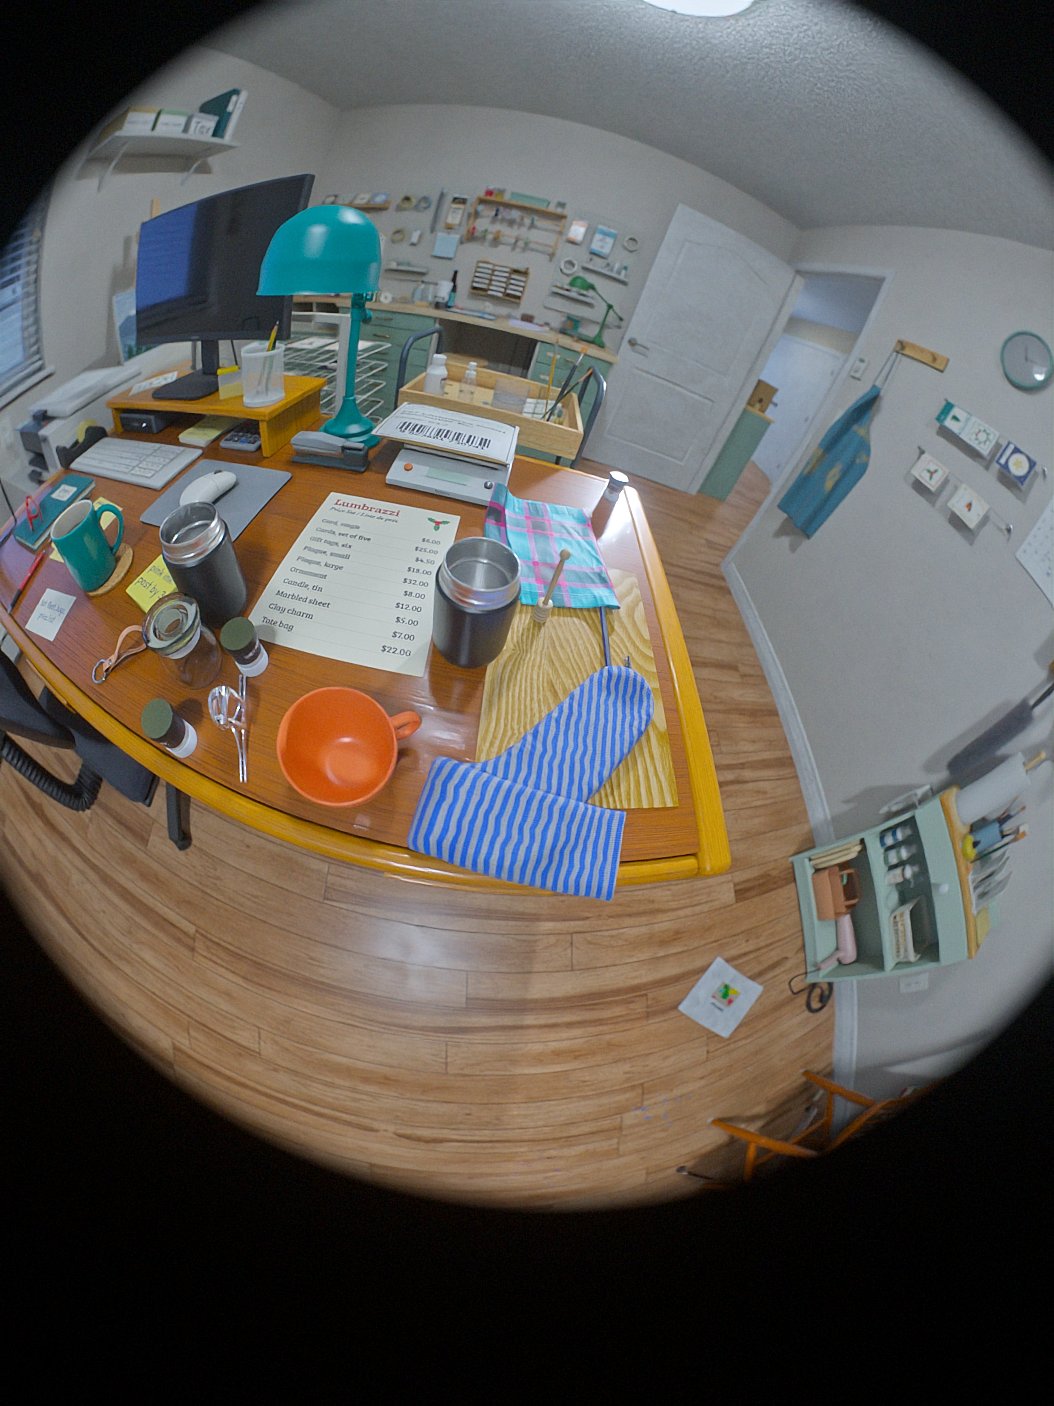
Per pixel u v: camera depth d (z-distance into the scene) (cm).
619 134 114.9
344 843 20.4
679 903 74.7
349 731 26.5
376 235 19.9
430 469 56.7
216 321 38.1
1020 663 42.8
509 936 60.3
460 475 57.9
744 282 172.3
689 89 52.7
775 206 132.7
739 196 138.0
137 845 30.9
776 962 57.2
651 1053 34.3
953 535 75.3
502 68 56.2
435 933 55.9
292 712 21.6
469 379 97.2
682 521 247.3
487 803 25.7
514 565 33.2
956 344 63.7
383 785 20.7
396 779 26.1
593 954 60.0
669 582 188.5
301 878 53.3
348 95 59.4
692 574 201.6
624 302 203.5
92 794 18.8
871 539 113.6
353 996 34.6
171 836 37.1
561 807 27.2
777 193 115.2
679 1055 32.8
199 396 41.5
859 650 110.1
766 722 136.4
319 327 166.6
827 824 94.2
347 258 18.6
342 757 25.1
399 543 46.4
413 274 182.6
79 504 17.5
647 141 114.9
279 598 33.9
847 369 126.1
